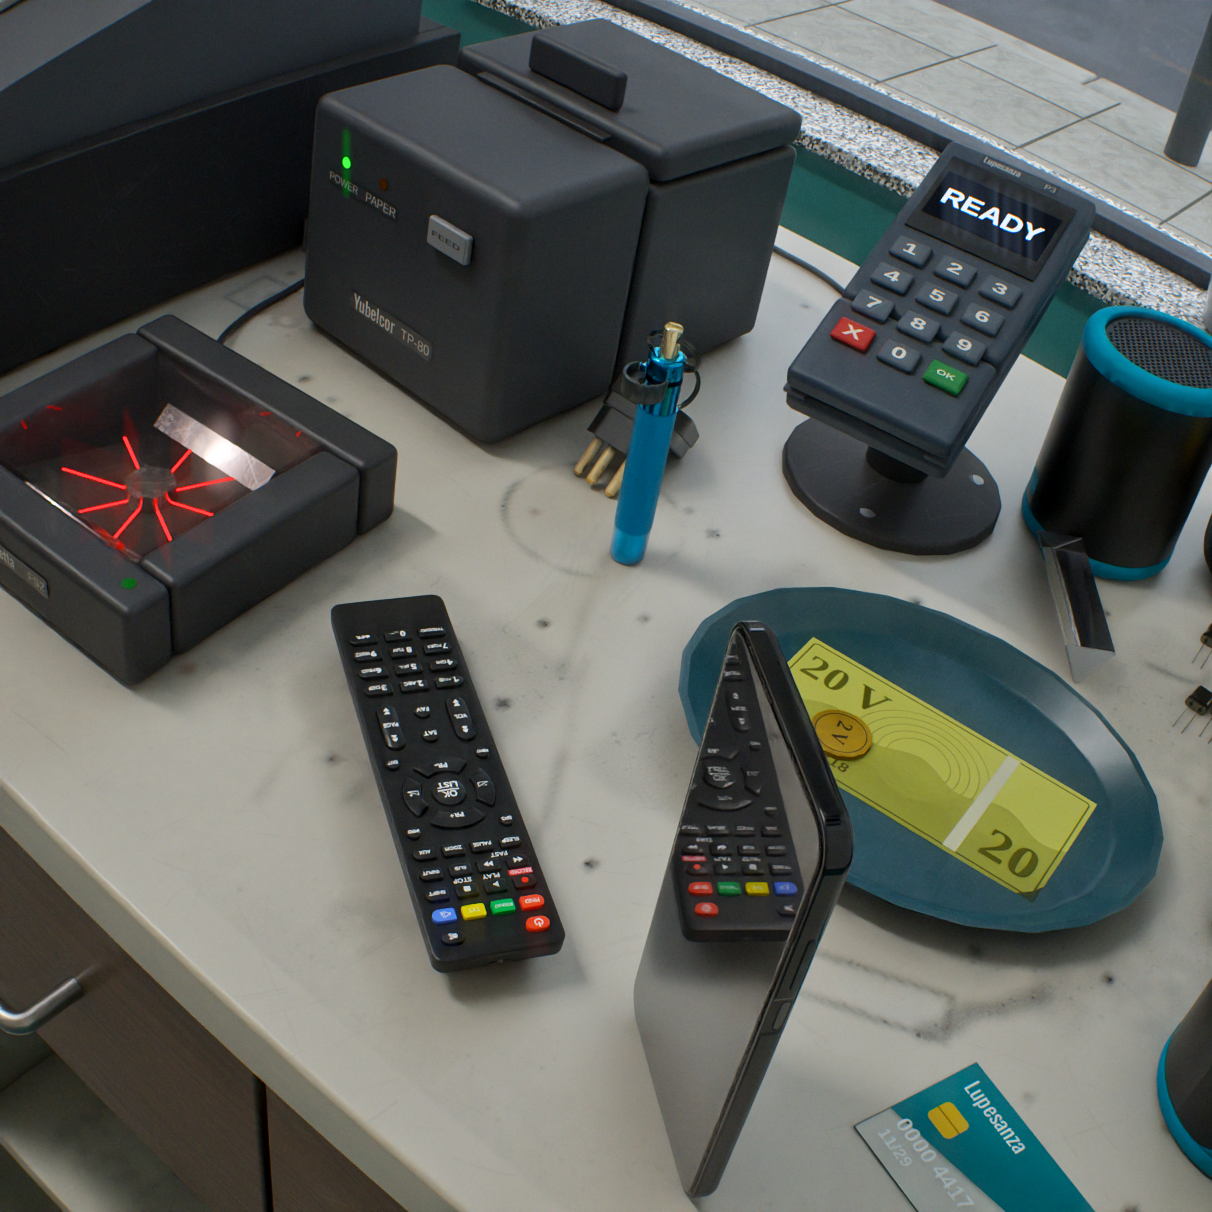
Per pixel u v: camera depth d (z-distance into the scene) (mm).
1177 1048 516
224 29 696
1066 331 1949
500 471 710
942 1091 513
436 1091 481
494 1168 465
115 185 688
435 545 665
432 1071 486
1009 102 3840
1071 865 591
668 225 712
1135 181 3623
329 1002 496
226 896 518
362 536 661
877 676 647
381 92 692
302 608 623
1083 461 705
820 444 757
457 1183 459
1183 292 1872
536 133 683
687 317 772
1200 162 3836
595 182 659
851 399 647
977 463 775
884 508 728
